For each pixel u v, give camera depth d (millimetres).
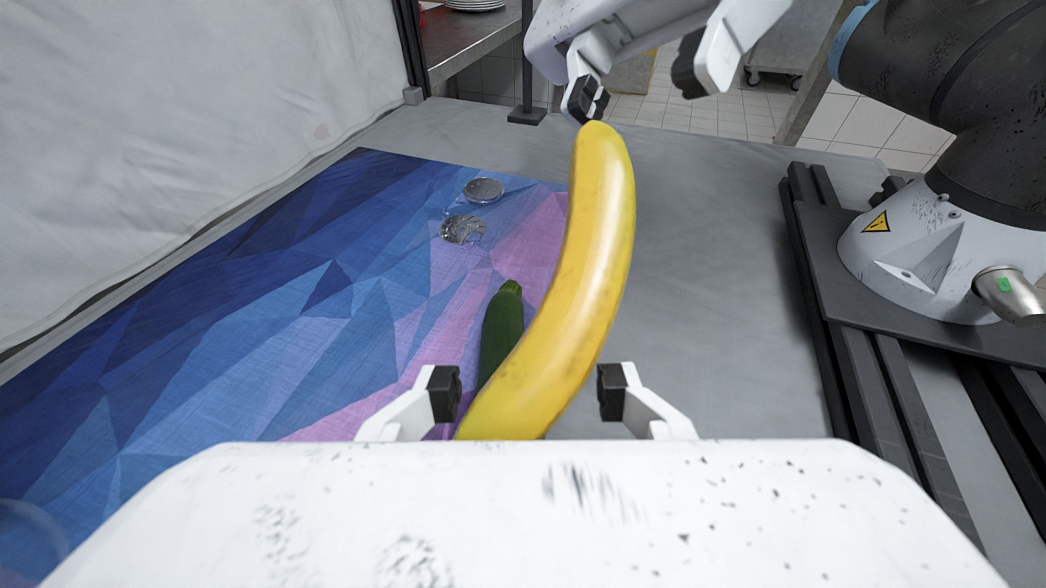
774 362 322
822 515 83
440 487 93
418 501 90
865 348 285
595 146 155
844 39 332
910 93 293
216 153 450
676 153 593
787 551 77
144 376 311
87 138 341
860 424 253
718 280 393
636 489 90
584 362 136
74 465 262
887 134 1611
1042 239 252
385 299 372
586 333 137
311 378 310
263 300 371
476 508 87
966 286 277
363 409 291
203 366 318
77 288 364
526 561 77
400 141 623
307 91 536
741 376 313
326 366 318
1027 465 249
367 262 410
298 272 400
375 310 362
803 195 436
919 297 295
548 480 93
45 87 311
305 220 465
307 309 363
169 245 421
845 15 1431
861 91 341
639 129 656
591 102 182
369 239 439
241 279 392
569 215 154
